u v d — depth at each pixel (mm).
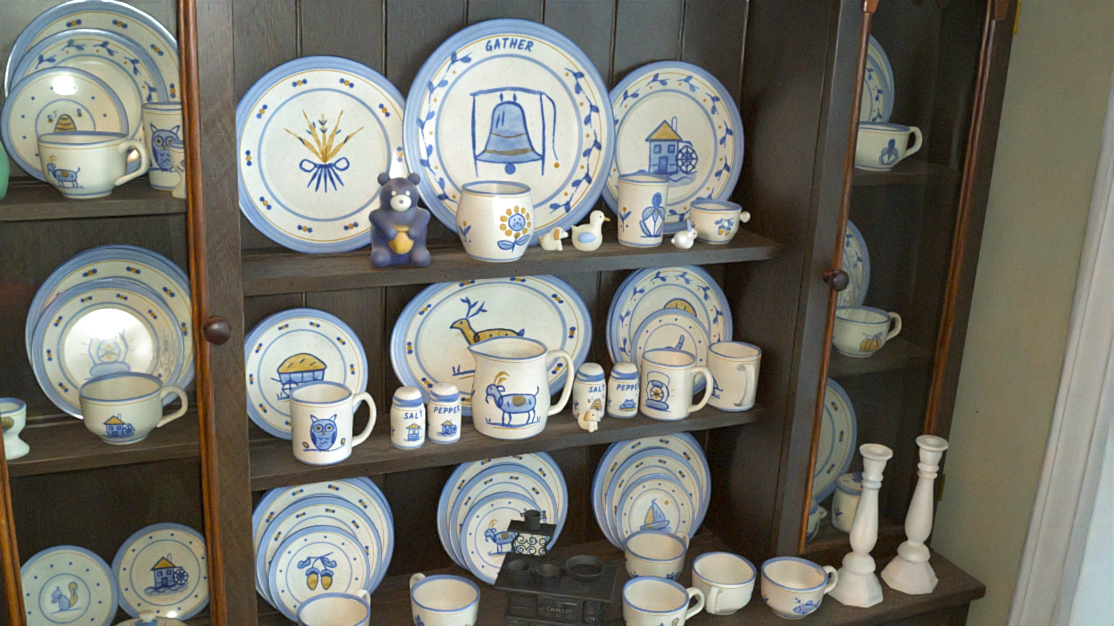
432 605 1646
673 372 1662
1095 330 1512
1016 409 1799
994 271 1821
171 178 1306
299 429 1469
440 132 1544
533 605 1561
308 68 1455
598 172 1635
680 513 1868
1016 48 1737
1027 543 1696
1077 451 1568
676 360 1735
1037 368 1752
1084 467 1565
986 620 1895
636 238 1614
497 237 1471
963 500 1928
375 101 1504
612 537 1820
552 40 1579
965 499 1923
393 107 1512
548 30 1573
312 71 1459
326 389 1529
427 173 1531
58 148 1211
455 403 1560
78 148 1214
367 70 1485
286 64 1439
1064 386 1615
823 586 1671
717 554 1749
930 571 1798
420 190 1525
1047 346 1729
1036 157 1719
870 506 1715
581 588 1560
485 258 1495
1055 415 1633
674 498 1865
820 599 1680
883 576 1819
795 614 1671
